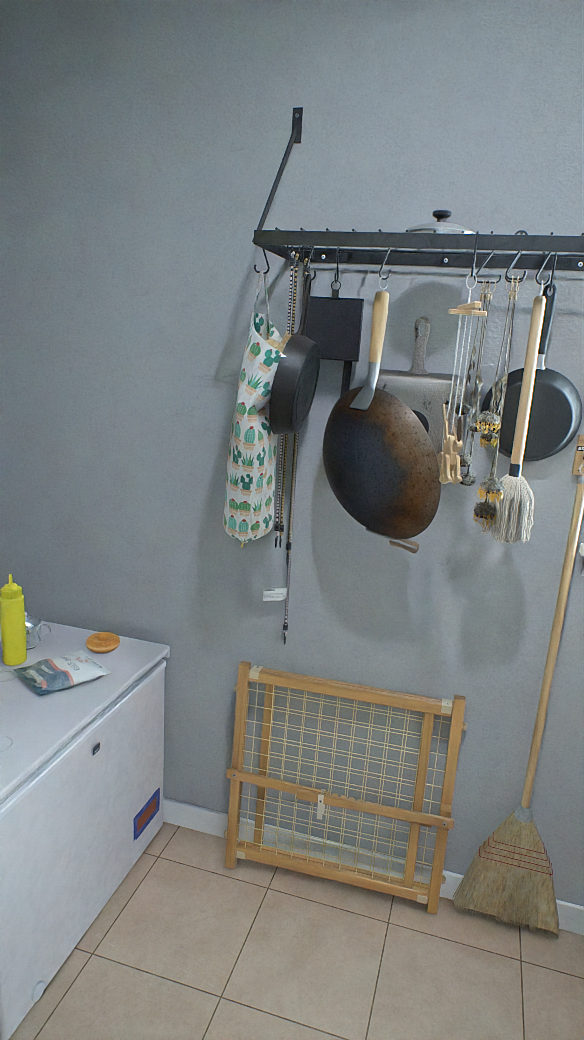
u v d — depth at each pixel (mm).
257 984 1735
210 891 2019
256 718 2106
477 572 1797
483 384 1680
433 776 1936
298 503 1895
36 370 2033
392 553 1852
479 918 1985
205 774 2214
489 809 1953
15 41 1810
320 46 1603
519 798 1918
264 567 1973
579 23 1449
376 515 1607
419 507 1546
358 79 1596
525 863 1883
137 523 2060
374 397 1549
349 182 1656
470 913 2001
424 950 1866
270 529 1747
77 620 2213
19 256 1958
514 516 1509
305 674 2019
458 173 1584
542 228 1562
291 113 1656
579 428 1641
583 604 1738
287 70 1636
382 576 1876
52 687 1772
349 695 1924
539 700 1779
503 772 1913
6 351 2047
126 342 1927
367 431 1535
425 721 1881
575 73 1472
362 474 1558
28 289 1976
